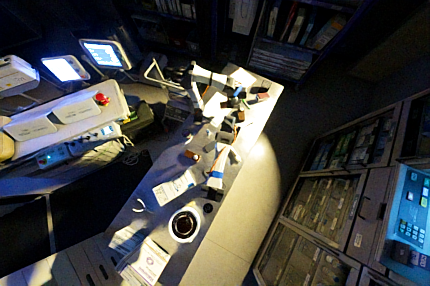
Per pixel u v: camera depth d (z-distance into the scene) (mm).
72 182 1699
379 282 546
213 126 1013
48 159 1010
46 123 1026
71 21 2263
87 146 1050
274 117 2014
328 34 1370
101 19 2683
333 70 2312
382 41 1778
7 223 1539
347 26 1232
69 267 1051
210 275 1423
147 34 2083
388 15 1709
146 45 2456
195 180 893
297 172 1701
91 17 2441
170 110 1600
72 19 2238
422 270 504
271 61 1894
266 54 1821
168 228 805
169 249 772
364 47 2101
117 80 2205
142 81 2134
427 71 1569
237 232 1552
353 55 2251
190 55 2177
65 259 1066
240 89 682
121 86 2167
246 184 1717
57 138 1058
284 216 1407
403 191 616
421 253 478
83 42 813
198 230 803
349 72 2238
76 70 1068
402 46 1725
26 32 2261
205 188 445
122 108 1146
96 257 1266
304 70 1852
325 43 1452
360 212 739
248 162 1803
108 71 1694
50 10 2089
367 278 585
